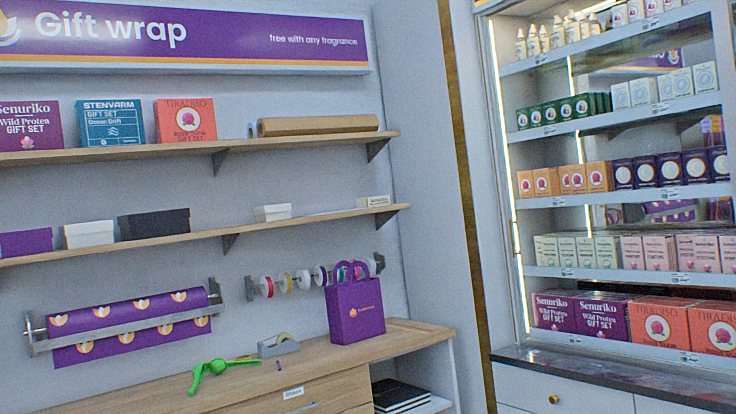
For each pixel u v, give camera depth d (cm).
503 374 227.1
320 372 202.8
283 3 254.1
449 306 252.1
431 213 255.3
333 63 251.0
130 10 208.0
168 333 205.4
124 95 213.8
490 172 238.0
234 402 186.2
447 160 243.2
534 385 214.7
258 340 235.5
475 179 233.5
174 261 219.9
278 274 241.7
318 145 248.5
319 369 202.7
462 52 233.7
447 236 248.3
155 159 218.3
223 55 225.3
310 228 250.7
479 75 237.8
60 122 191.3
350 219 261.4
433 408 233.9
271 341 238.4
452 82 235.6
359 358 211.4
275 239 241.9
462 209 238.9
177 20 216.7
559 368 203.1
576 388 199.3
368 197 245.6
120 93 213.1
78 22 198.8
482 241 233.6
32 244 178.9
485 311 234.1
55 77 202.2
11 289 191.8
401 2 256.7
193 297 211.0
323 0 264.8
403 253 275.2
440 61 240.2
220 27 225.3
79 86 206.0
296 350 229.4
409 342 223.4
